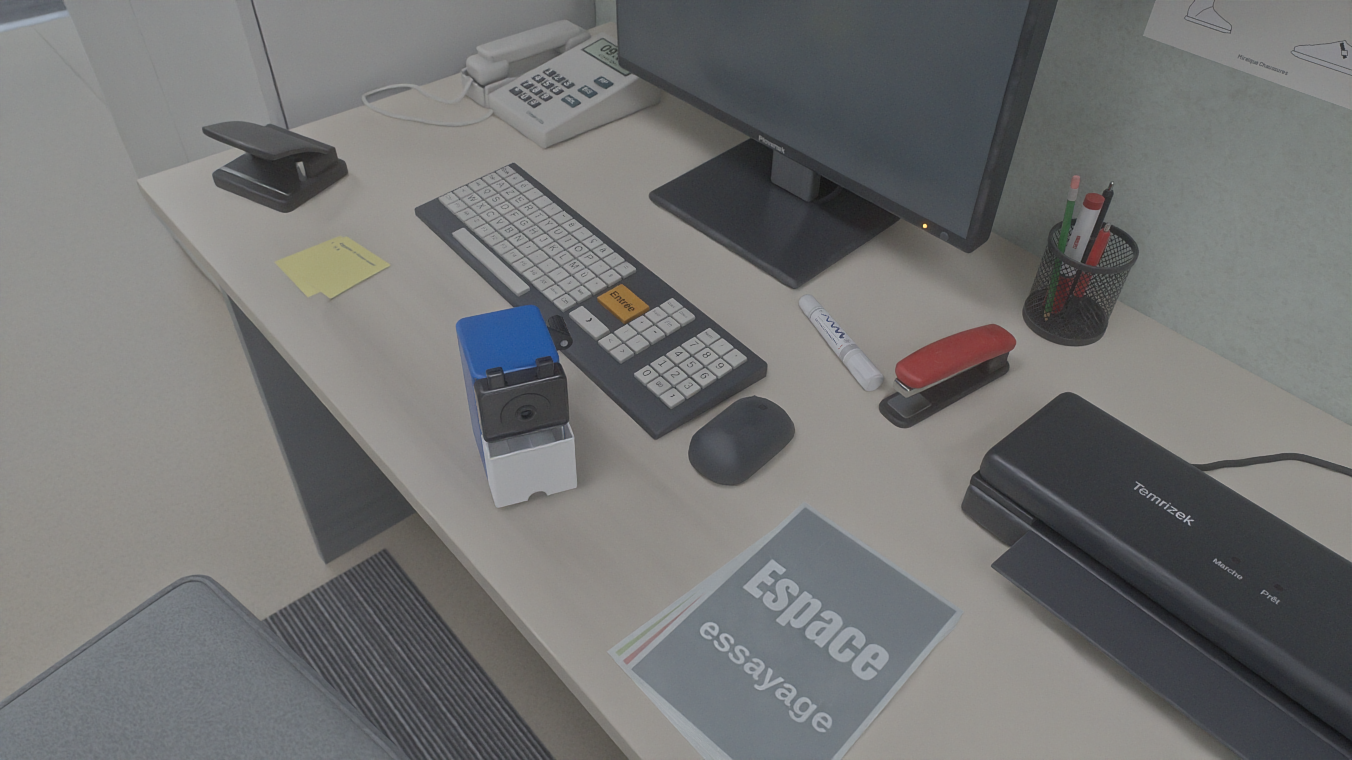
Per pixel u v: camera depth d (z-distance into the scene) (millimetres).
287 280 1038
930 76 885
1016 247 1116
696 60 1100
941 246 1114
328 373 940
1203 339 1003
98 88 2785
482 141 1247
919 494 853
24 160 2516
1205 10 865
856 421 914
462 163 1209
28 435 1860
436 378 939
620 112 1285
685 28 1088
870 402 932
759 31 1009
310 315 999
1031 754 690
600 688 715
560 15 1487
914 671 732
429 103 1311
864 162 992
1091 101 980
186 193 1146
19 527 1711
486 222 1095
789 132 1048
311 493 1558
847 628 752
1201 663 700
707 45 1075
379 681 1515
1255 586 701
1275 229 903
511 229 1079
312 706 989
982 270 1084
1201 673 694
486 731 1462
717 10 1038
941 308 1035
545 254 1049
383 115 1285
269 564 1668
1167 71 912
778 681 719
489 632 1585
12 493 1762
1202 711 674
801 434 900
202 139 1586
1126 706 718
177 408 1919
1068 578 747
